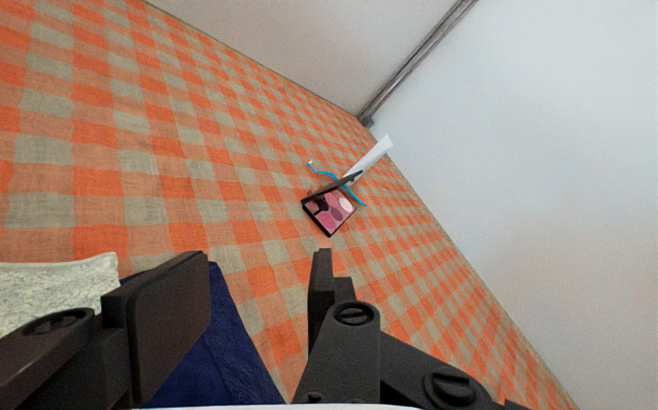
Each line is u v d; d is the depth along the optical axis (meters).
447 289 0.575
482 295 0.707
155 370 0.067
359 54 0.850
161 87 0.363
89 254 0.188
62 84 0.262
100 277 0.150
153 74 0.370
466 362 0.434
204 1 0.546
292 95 0.719
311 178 0.485
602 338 0.627
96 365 0.053
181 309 0.079
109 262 0.165
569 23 0.698
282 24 0.658
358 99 1.030
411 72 0.987
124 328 0.059
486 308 0.663
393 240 0.551
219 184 0.318
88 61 0.305
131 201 0.233
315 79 0.849
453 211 0.865
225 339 0.160
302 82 0.835
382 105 1.068
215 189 0.309
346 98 0.993
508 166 0.771
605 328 0.625
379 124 1.073
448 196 0.878
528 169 0.739
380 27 0.803
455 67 0.886
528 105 0.748
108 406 0.055
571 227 0.674
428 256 0.626
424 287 0.507
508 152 0.773
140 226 0.224
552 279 0.693
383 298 0.394
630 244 0.606
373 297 0.379
